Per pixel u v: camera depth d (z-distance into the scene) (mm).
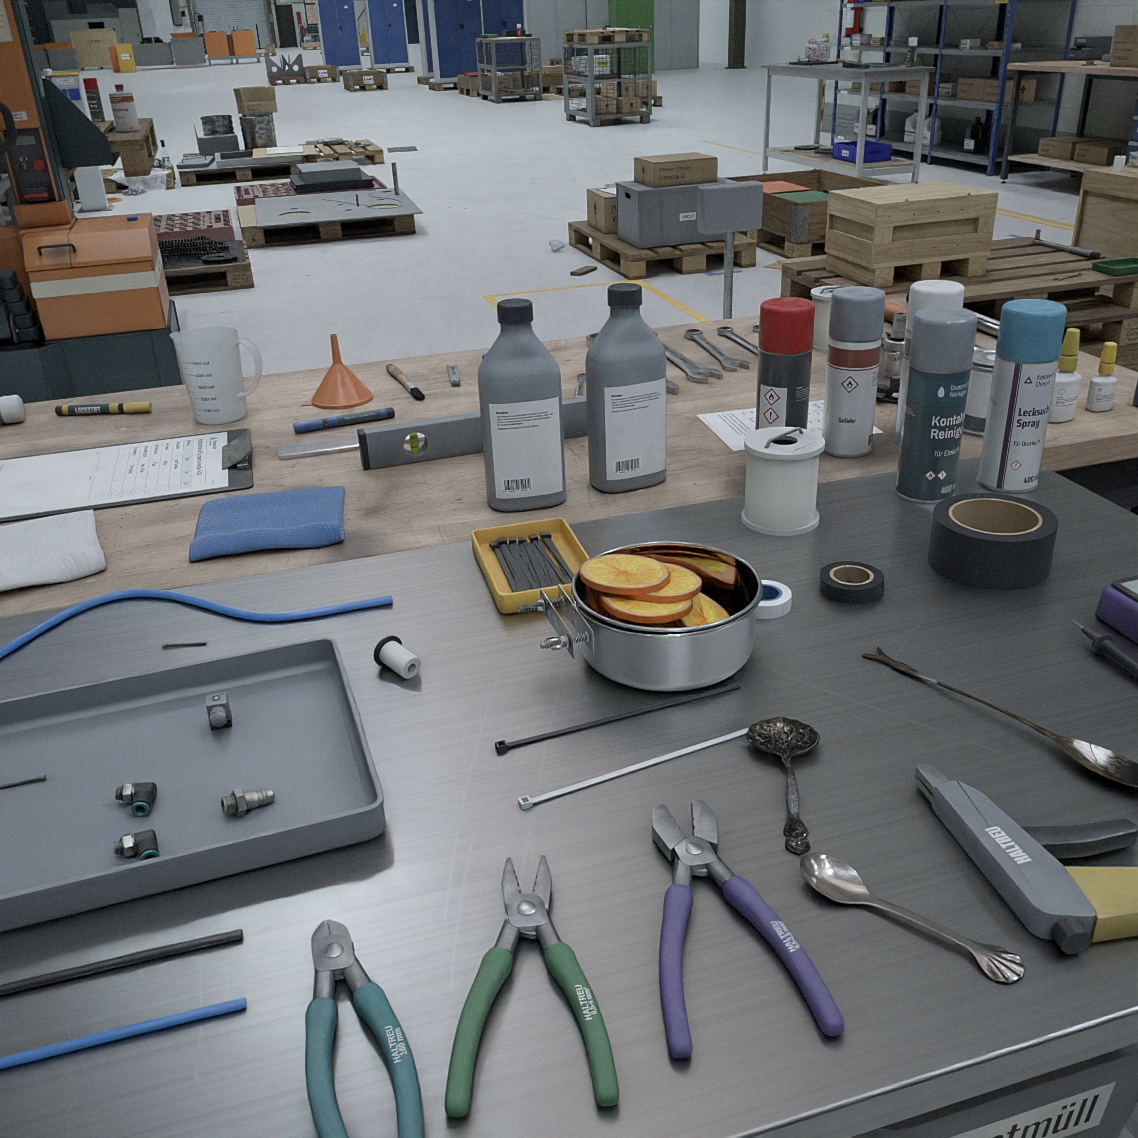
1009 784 766
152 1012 617
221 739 843
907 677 890
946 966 625
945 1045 578
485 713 868
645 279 6247
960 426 1158
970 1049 575
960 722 833
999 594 1006
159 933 671
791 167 10149
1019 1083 974
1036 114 9378
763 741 816
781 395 1292
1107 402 1477
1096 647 904
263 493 1322
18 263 4276
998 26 9601
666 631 841
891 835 724
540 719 858
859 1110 555
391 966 641
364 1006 599
